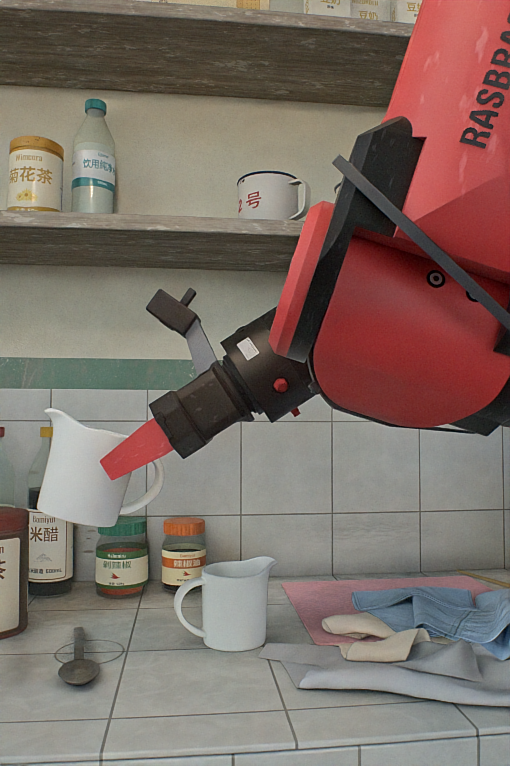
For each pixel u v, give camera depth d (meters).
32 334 0.944
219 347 0.978
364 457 0.988
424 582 0.913
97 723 0.487
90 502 0.509
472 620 0.680
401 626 0.670
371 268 0.256
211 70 0.925
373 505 0.985
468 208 0.217
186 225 0.782
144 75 0.938
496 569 0.999
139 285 0.969
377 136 0.228
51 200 0.838
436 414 0.291
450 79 0.219
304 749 0.460
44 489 0.518
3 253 0.880
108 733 0.471
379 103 1.022
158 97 0.992
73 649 0.647
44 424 0.931
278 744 0.458
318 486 0.976
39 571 0.831
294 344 0.275
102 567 0.840
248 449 0.966
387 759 0.465
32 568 0.834
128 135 0.982
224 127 1.002
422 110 0.226
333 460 0.981
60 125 0.970
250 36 0.840
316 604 0.805
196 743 0.458
